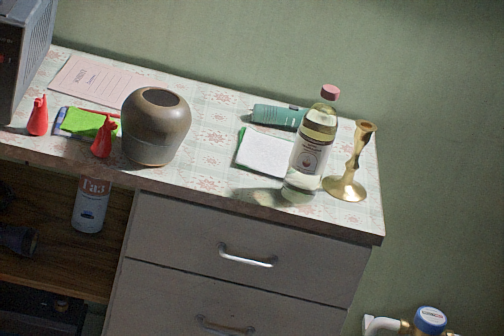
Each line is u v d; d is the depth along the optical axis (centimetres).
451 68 223.4
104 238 220.7
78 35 224.3
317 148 185.6
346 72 225.1
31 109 197.7
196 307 199.3
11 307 218.1
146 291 198.2
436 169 235.3
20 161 239.9
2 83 185.2
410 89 226.3
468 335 256.8
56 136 191.6
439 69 223.7
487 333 256.2
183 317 200.6
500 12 216.9
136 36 223.7
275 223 190.3
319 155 186.4
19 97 193.8
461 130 230.3
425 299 252.3
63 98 204.3
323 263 193.1
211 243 192.2
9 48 182.0
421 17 218.3
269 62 225.0
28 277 203.7
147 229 191.5
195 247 192.8
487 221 241.1
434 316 245.9
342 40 221.7
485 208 239.4
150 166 190.8
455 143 231.9
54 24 223.3
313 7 218.5
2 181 227.0
